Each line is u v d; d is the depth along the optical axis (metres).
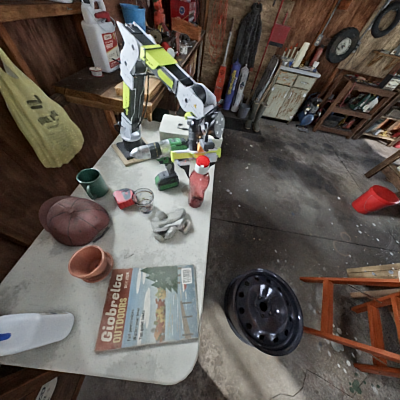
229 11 2.225
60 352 0.370
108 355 0.379
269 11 2.182
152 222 0.553
